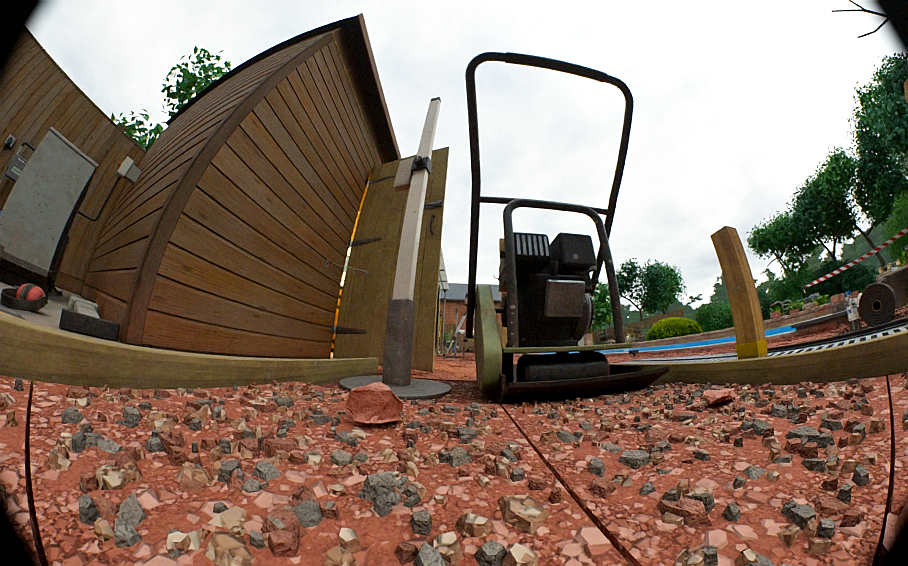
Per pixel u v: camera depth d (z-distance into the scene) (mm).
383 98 1662
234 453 81
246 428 116
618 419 198
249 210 733
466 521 67
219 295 608
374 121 1918
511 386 312
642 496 67
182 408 91
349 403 194
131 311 237
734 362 190
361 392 201
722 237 244
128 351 69
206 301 544
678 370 314
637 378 313
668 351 1965
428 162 734
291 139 903
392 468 121
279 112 750
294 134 912
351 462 116
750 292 191
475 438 187
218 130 460
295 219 1073
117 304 236
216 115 530
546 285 493
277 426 144
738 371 179
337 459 111
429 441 180
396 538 58
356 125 1579
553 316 488
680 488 55
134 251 298
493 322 493
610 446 132
